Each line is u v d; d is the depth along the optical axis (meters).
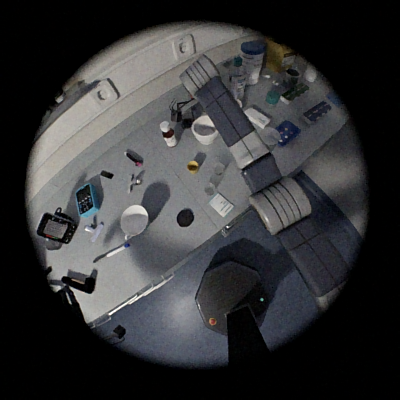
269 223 0.257
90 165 0.690
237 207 0.520
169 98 0.689
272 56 0.656
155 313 1.220
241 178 0.553
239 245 1.309
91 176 0.666
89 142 0.631
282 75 0.706
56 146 0.501
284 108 0.630
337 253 0.199
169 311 1.212
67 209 0.629
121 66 0.446
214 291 1.004
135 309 1.251
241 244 1.309
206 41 0.533
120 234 0.552
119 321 1.228
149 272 0.493
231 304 0.959
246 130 0.251
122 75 0.472
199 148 0.623
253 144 0.250
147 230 0.542
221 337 1.088
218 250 1.322
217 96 0.259
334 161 0.982
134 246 0.529
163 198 0.573
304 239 0.237
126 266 0.510
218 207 0.524
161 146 0.656
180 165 0.610
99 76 0.428
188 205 0.549
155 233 0.534
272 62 0.685
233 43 0.647
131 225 0.527
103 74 0.431
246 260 1.261
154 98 0.667
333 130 0.561
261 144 0.246
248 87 0.703
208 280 1.034
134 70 0.482
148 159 0.644
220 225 0.509
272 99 0.589
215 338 1.091
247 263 1.252
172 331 1.153
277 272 1.191
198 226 0.519
